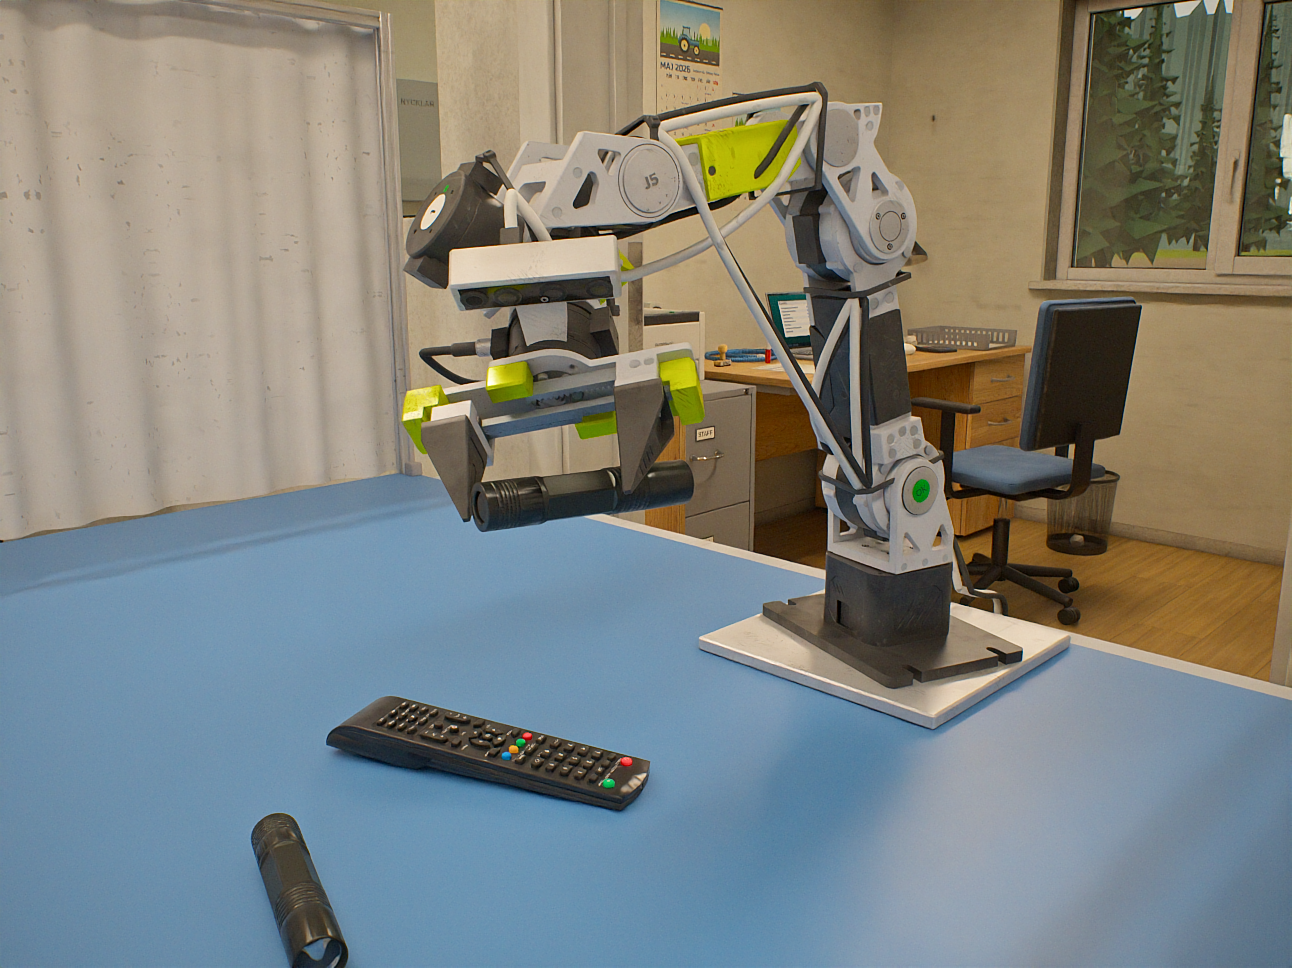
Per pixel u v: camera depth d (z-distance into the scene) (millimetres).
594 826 614
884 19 4533
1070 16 4163
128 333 1282
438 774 675
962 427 4078
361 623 943
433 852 588
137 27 1244
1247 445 3865
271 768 683
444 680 820
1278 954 500
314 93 1408
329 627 933
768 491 4449
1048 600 3493
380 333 1525
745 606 983
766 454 4117
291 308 1425
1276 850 586
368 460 1525
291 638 907
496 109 1494
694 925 525
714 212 3963
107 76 1227
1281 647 1052
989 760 690
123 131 1251
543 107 1408
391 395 1552
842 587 856
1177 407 4014
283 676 828
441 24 1551
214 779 669
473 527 1258
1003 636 874
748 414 3272
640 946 509
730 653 854
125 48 1239
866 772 675
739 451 3268
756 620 914
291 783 664
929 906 539
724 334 4105
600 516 1318
